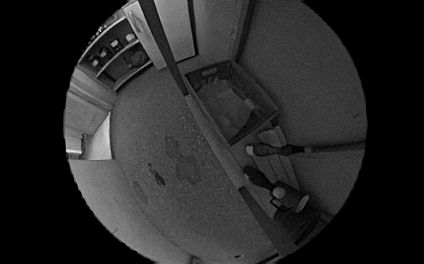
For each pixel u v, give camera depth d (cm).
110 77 49.1
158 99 63.6
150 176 45.0
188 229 31.7
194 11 28.1
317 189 16.4
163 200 39.9
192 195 43.8
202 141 55.3
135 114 58.8
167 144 53.4
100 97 37.0
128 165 44.7
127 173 42.2
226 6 14.4
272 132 28.3
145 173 45.2
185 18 31.5
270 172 35.9
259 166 37.0
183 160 51.0
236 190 46.0
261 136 37.0
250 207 18.3
